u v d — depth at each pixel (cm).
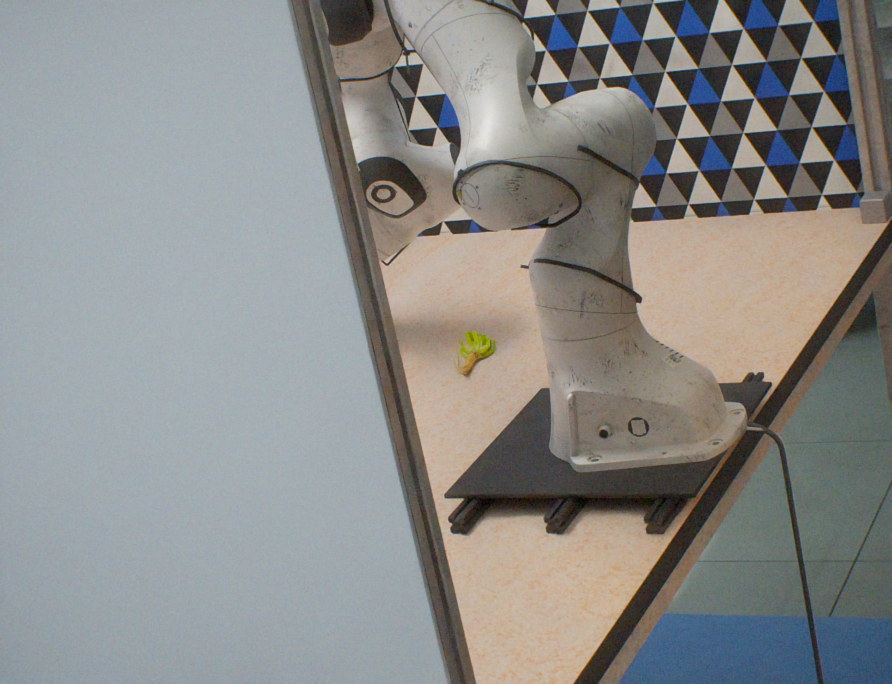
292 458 166.1
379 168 269.0
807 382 262.2
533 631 202.2
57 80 160.9
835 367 492.4
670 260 300.2
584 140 221.3
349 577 168.5
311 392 162.8
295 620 172.6
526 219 219.6
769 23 300.0
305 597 171.1
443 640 168.2
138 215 162.8
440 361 279.8
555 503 224.2
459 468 243.9
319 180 154.9
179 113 157.5
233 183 158.1
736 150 309.7
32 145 164.3
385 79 273.9
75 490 176.7
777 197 310.0
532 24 315.0
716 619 340.0
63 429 174.6
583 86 315.6
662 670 328.0
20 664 187.6
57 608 183.0
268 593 172.6
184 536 173.8
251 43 152.6
